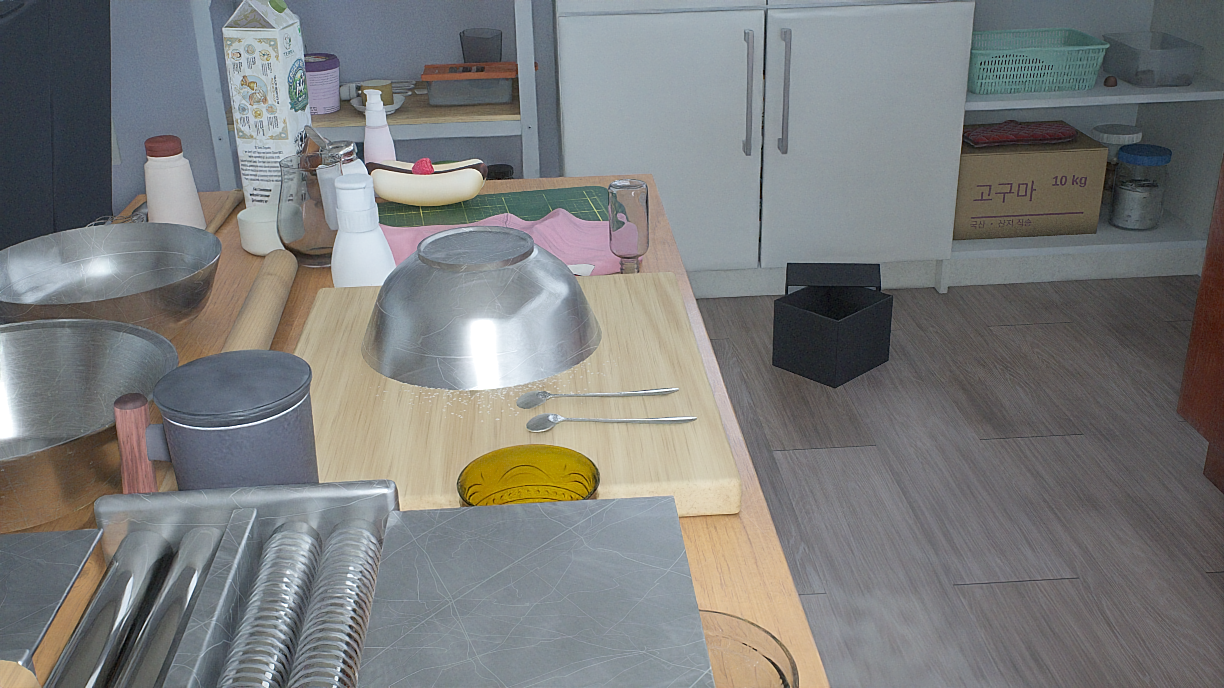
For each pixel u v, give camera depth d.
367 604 0.576
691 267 2.754
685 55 2.563
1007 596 1.782
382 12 2.947
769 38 2.564
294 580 0.582
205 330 1.155
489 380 0.963
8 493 0.808
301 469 0.701
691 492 0.828
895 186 2.710
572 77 2.565
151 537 0.616
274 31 1.398
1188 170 2.930
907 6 2.557
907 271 2.859
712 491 0.829
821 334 2.389
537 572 0.573
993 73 2.698
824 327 2.378
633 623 0.536
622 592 0.557
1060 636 1.697
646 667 0.509
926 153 2.685
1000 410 2.308
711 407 0.925
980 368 2.475
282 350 1.109
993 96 2.710
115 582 0.579
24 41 1.541
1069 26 3.063
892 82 2.616
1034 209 2.856
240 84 1.425
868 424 2.269
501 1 2.956
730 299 2.841
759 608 0.744
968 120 3.141
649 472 0.839
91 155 1.968
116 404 0.701
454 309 0.965
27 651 0.396
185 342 1.130
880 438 2.220
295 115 1.448
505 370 0.966
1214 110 2.808
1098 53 2.740
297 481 0.700
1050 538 1.916
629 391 0.948
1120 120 3.170
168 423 0.676
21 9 1.526
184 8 2.913
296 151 1.460
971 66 2.709
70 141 1.819
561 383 0.969
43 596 0.566
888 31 2.572
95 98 1.968
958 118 2.658
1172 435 2.206
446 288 0.974
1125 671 1.629
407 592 0.561
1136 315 2.700
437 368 0.965
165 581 0.584
